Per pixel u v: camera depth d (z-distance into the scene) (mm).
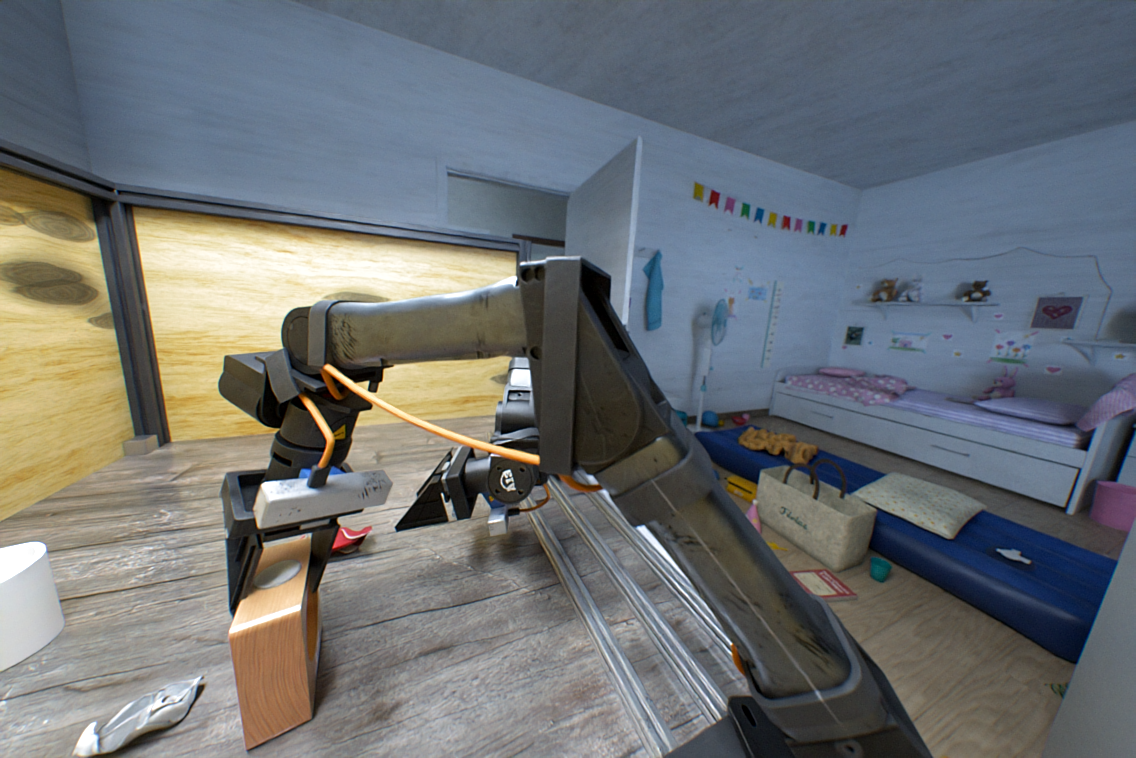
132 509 570
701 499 187
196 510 576
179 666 336
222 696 313
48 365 600
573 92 2365
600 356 174
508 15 1768
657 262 2805
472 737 292
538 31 1860
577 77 2211
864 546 1497
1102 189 2472
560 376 179
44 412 591
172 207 734
